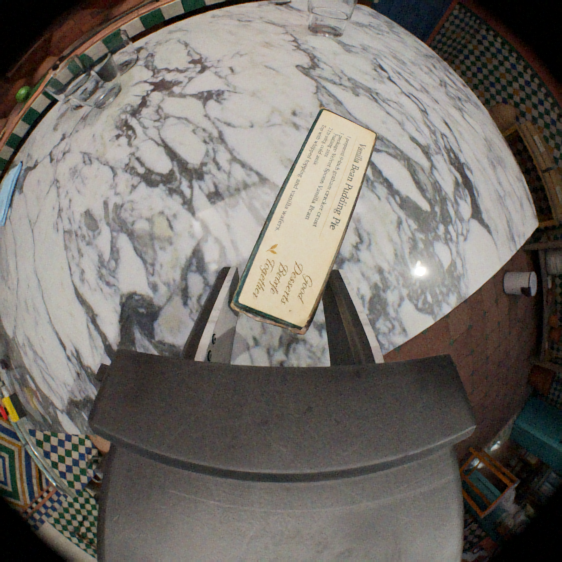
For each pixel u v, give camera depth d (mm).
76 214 165
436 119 165
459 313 930
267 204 167
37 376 170
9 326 167
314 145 78
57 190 163
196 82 162
